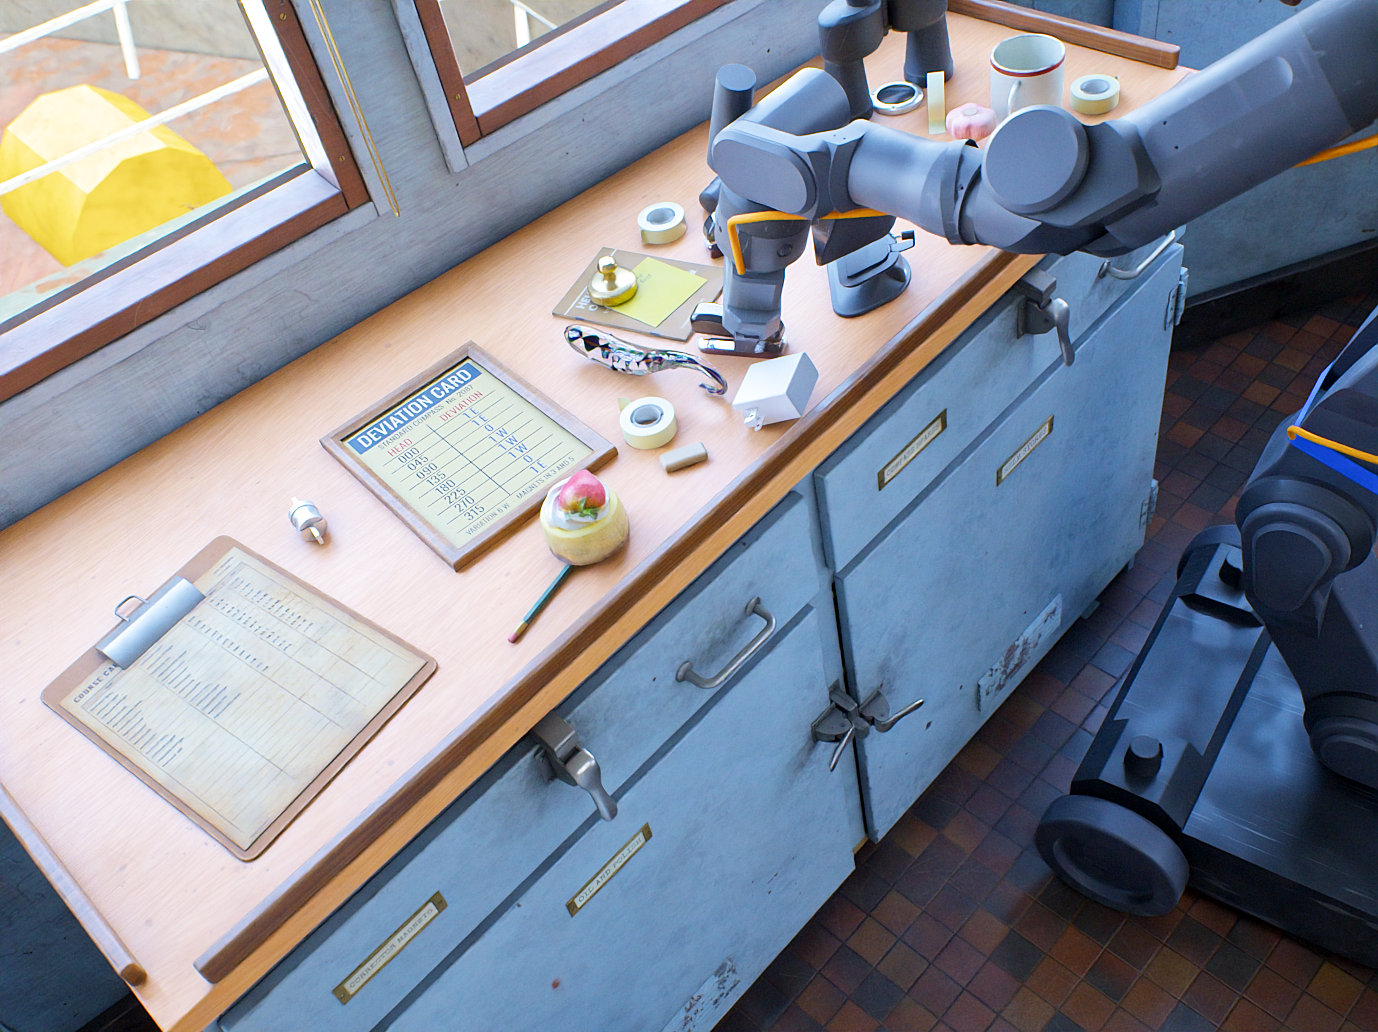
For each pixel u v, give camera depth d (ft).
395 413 4.584
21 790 3.779
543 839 4.042
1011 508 5.516
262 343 4.811
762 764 4.900
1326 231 7.998
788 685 4.766
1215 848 5.542
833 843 5.748
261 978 3.465
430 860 3.670
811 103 3.679
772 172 3.571
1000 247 3.332
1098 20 6.571
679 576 3.924
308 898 3.366
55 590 4.310
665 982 5.140
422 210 4.927
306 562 4.191
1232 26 6.493
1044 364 5.119
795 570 4.427
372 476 4.352
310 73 4.366
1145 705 5.956
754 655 4.569
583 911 4.422
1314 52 2.820
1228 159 2.950
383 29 4.461
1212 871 5.679
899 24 5.152
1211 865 5.650
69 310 4.452
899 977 5.968
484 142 4.901
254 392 4.825
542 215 5.278
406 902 3.677
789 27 5.547
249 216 4.650
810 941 6.154
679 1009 5.352
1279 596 4.890
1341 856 5.413
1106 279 5.182
